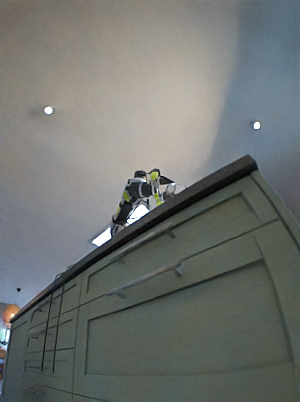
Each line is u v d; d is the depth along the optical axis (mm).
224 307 276
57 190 2133
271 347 204
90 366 477
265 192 254
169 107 1201
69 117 1289
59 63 798
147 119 1335
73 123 1354
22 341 1040
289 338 184
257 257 248
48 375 645
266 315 222
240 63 695
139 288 426
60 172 1889
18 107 1095
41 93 1020
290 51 478
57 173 1898
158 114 1278
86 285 613
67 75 906
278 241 226
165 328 349
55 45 657
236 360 235
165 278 379
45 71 840
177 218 405
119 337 433
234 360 238
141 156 1734
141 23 545
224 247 298
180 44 662
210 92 998
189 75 891
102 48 720
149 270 420
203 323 296
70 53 734
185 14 458
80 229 2852
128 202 824
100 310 510
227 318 267
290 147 1260
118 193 2227
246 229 273
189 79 924
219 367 251
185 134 1447
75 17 490
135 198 776
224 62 724
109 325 473
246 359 225
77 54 749
